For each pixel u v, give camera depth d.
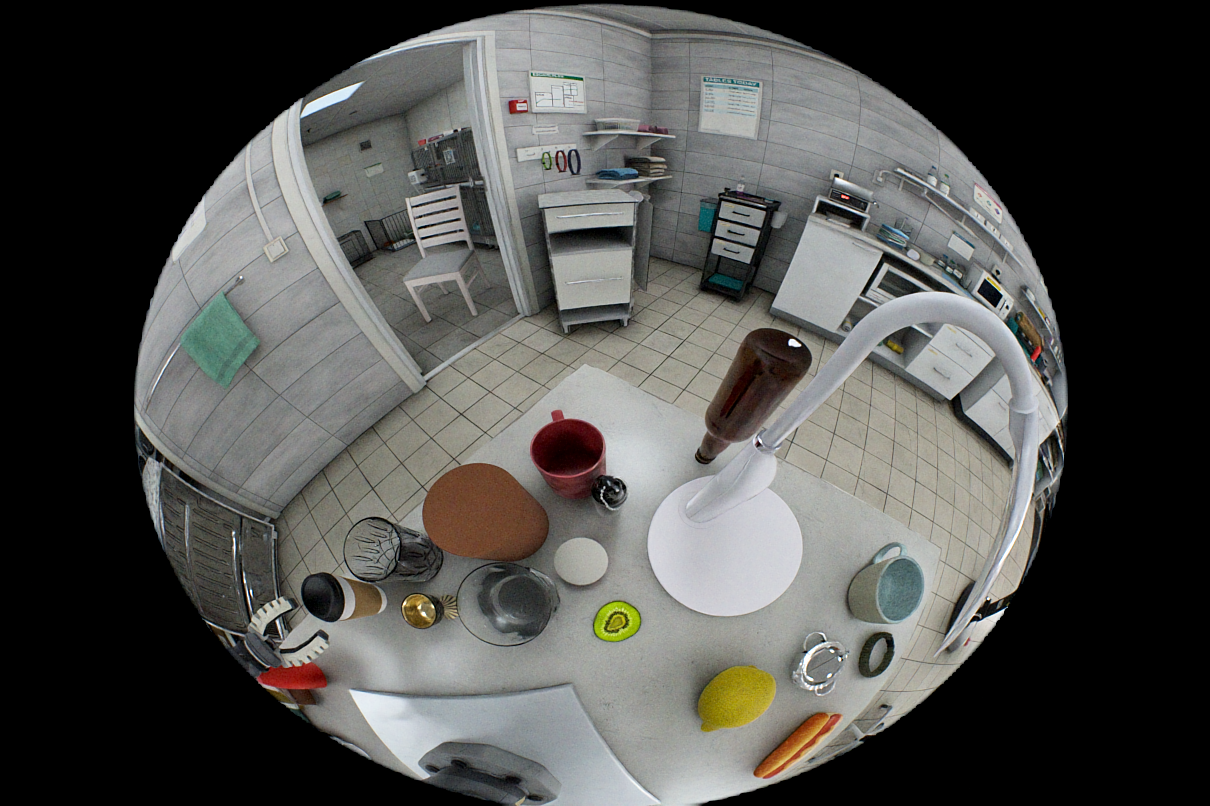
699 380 1.529
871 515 0.316
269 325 0.707
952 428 1.230
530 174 1.228
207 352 0.457
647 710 0.191
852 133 0.753
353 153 2.138
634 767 0.124
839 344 1.736
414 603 0.234
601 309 1.785
